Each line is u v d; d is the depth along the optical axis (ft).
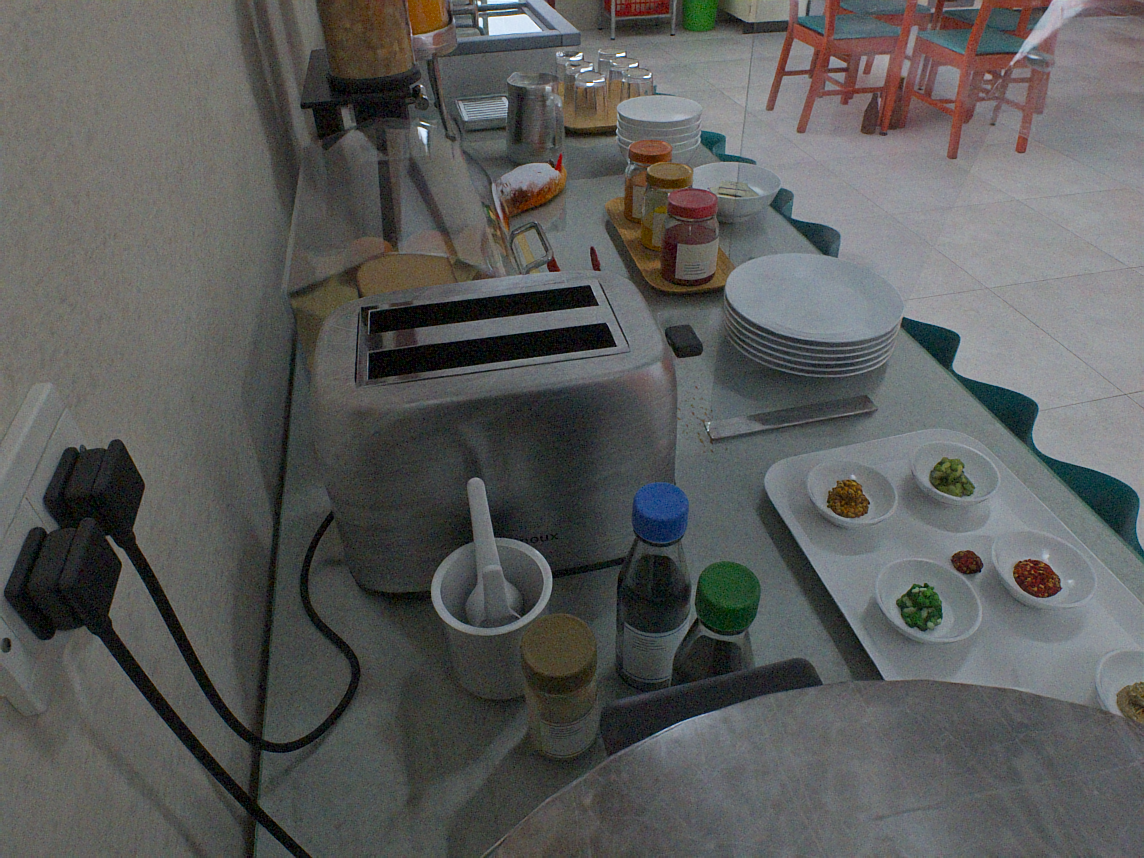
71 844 0.920
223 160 2.335
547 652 1.382
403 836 1.472
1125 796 0.559
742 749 0.619
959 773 0.579
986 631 1.774
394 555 1.771
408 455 1.586
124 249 1.433
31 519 0.919
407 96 3.110
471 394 1.548
